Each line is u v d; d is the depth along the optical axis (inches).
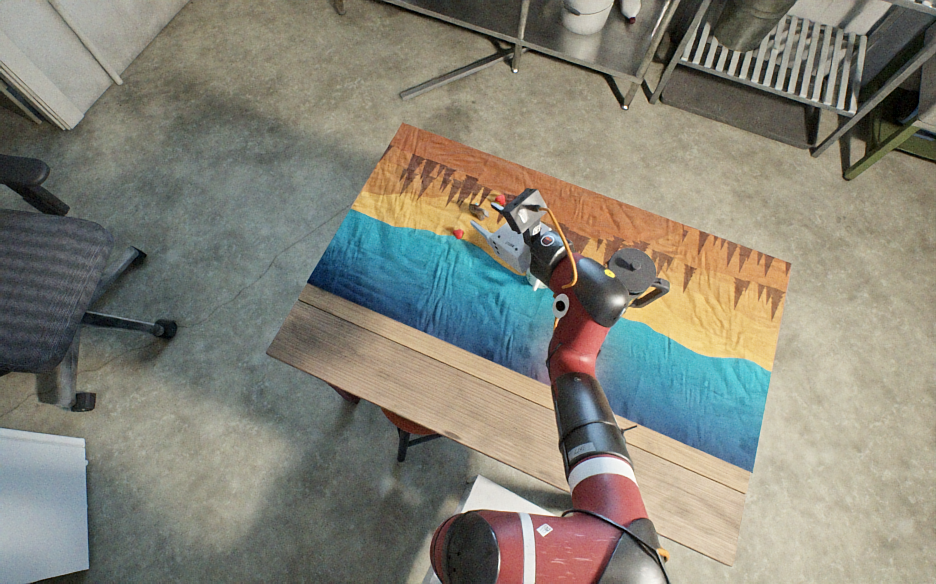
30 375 76.23
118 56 97.92
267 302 81.32
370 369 47.09
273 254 84.70
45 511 61.42
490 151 93.57
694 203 89.68
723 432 45.20
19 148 92.52
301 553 67.37
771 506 70.36
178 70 100.38
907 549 68.46
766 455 73.02
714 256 52.12
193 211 87.77
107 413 74.18
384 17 106.89
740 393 46.59
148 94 97.88
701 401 46.25
